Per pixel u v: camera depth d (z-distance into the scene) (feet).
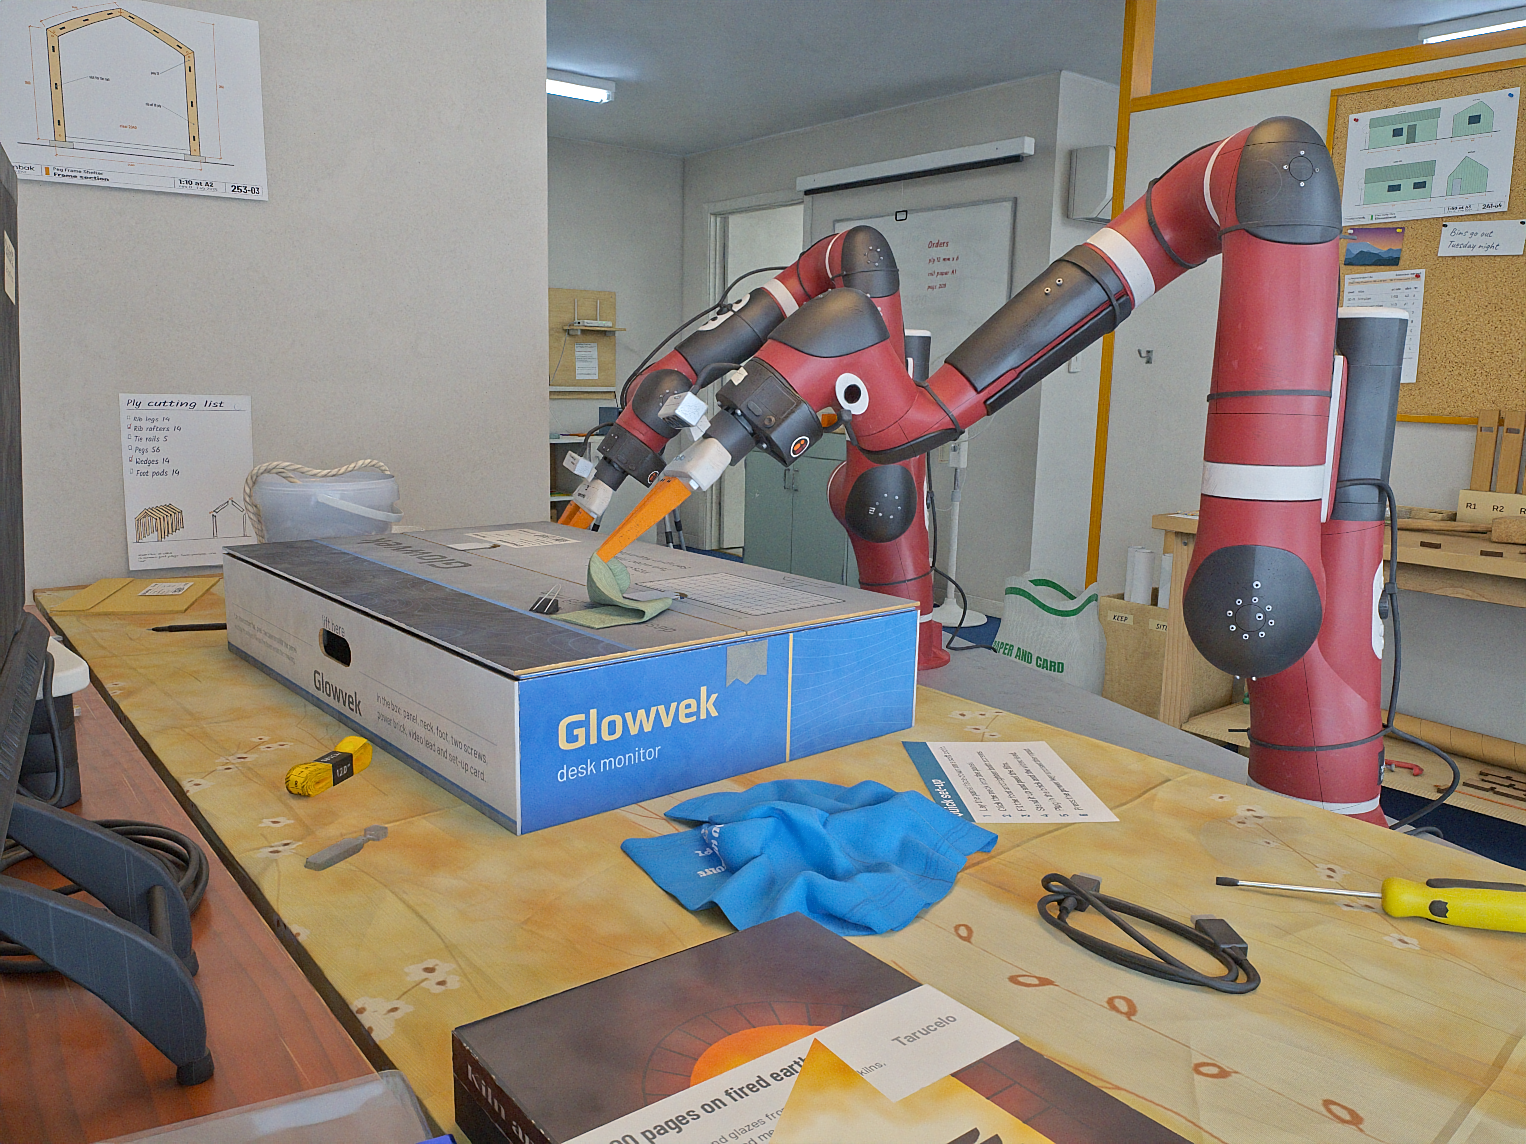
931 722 4.001
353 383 6.951
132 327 6.161
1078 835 3.036
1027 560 17.004
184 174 6.180
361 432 7.028
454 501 7.476
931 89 16.998
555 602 3.554
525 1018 1.836
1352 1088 1.953
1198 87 11.259
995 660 7.096
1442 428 9.820
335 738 3.686
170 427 6.352
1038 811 3.196
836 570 18.161
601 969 2.304
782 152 20.458
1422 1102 1.912
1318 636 3.962
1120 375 12.293
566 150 21.217
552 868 2.767
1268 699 4.092
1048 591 11.680
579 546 4.897
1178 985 2.287
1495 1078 1.977
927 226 17.879
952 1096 1.655
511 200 7.399
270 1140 1.720
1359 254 10.179
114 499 6.236
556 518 21.162
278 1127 1.751
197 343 6.375
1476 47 9.307
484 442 7.543
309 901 2.540
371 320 6.960
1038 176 16.194
